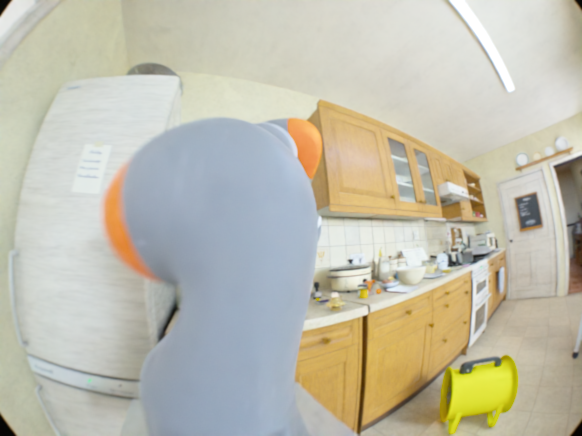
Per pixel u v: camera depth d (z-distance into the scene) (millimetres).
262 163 137
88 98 457
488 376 546
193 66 1271
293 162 160
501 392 426
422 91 1576
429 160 1854
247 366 112
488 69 1042
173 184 121
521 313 1449
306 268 151
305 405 296
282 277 130
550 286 1366
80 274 388
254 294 120
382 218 1795
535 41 464
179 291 1042
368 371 791
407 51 1153
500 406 385
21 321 211
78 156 432
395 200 1452
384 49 1179
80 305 366
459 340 1195
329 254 1489
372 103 1853
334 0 820
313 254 163
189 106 1281
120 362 379
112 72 842
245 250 121
